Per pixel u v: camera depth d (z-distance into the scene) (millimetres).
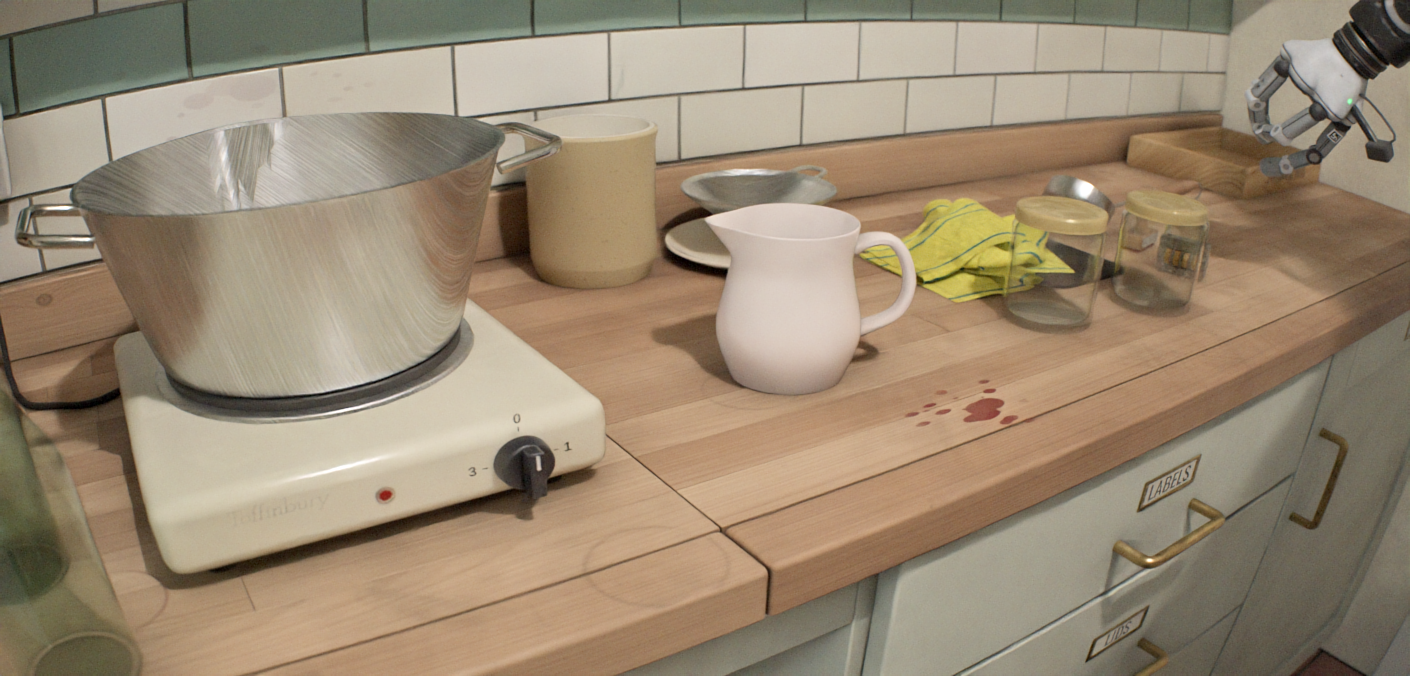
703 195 959
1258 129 847
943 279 904
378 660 438
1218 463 800
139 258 465
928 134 1199
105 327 771
